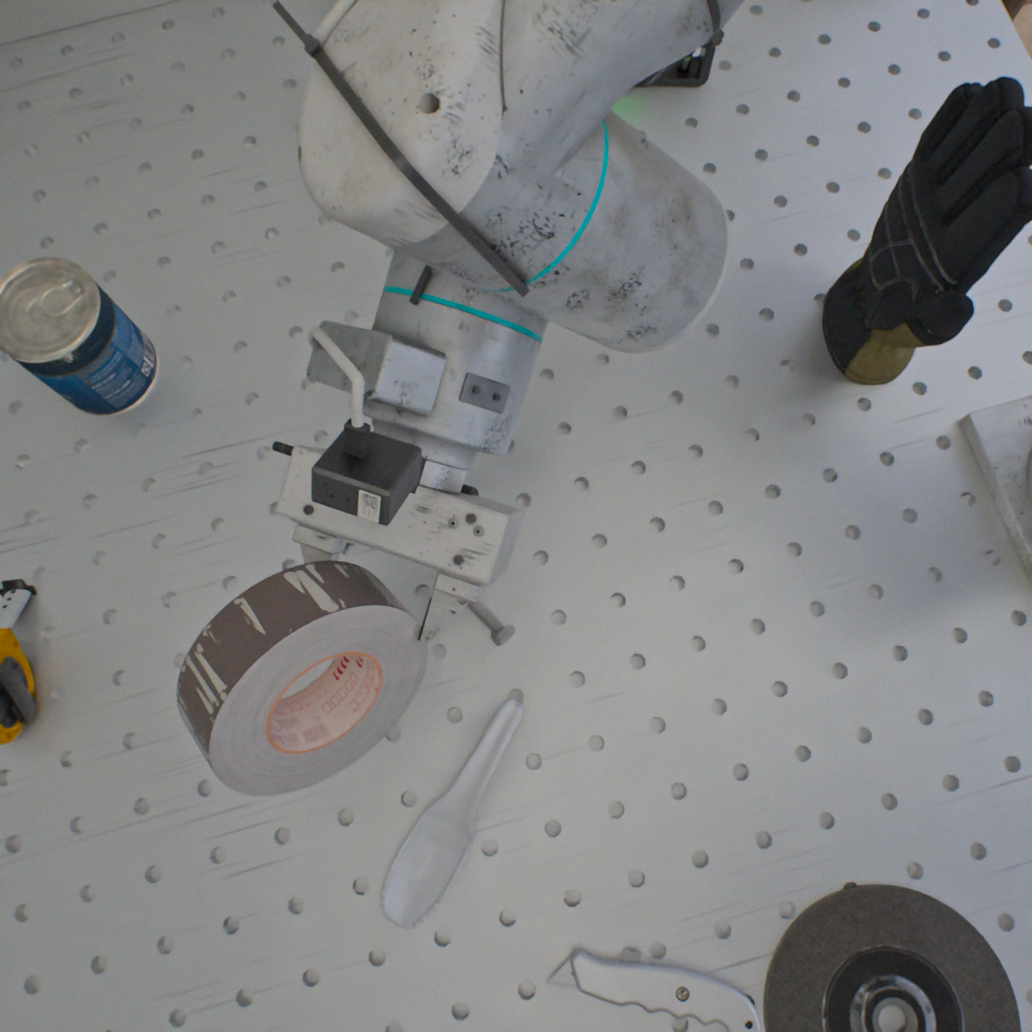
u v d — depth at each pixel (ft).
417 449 1.532
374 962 2.259
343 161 1.173
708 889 2.251
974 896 2.232
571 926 2.237
